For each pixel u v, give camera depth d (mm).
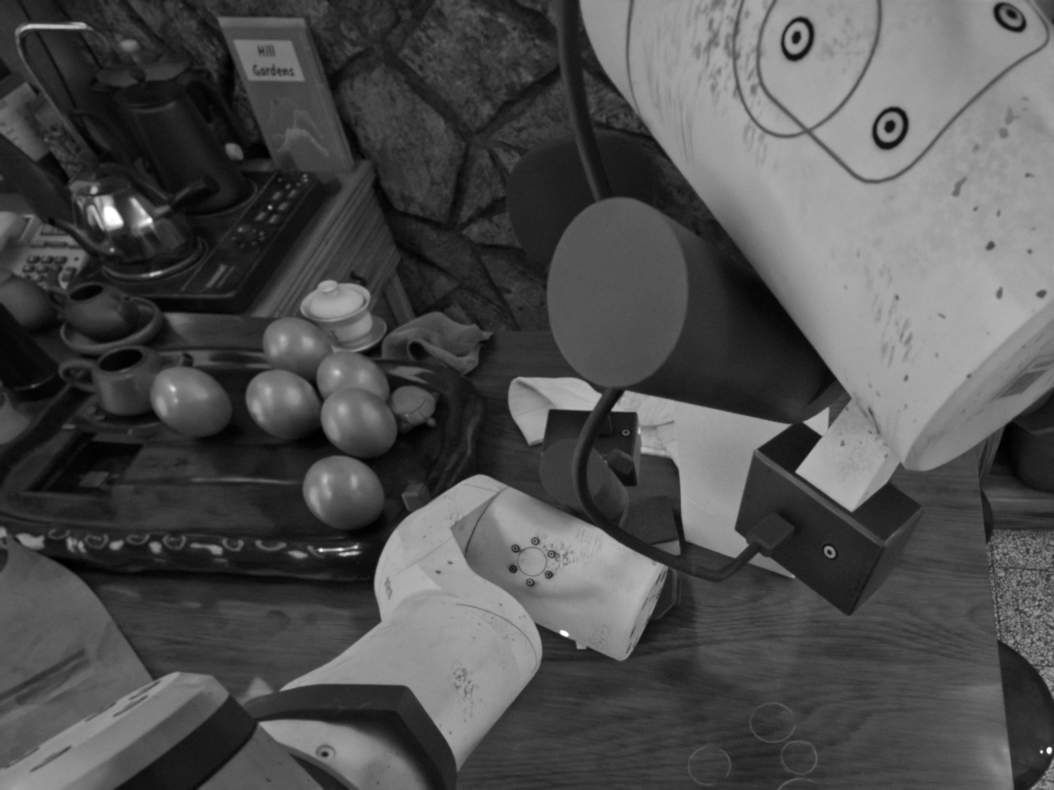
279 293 1219
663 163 1489
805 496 279
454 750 284
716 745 721
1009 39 114
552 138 1453
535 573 385
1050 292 112
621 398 1003
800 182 126
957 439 152
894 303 124
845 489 275
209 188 1073
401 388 902
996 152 112
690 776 703
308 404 851
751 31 121
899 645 787
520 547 383
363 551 785
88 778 150
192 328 1094
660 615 599
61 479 874
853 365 139
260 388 826
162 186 1239
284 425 845
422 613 306
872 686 758
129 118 1164
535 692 753
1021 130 112
